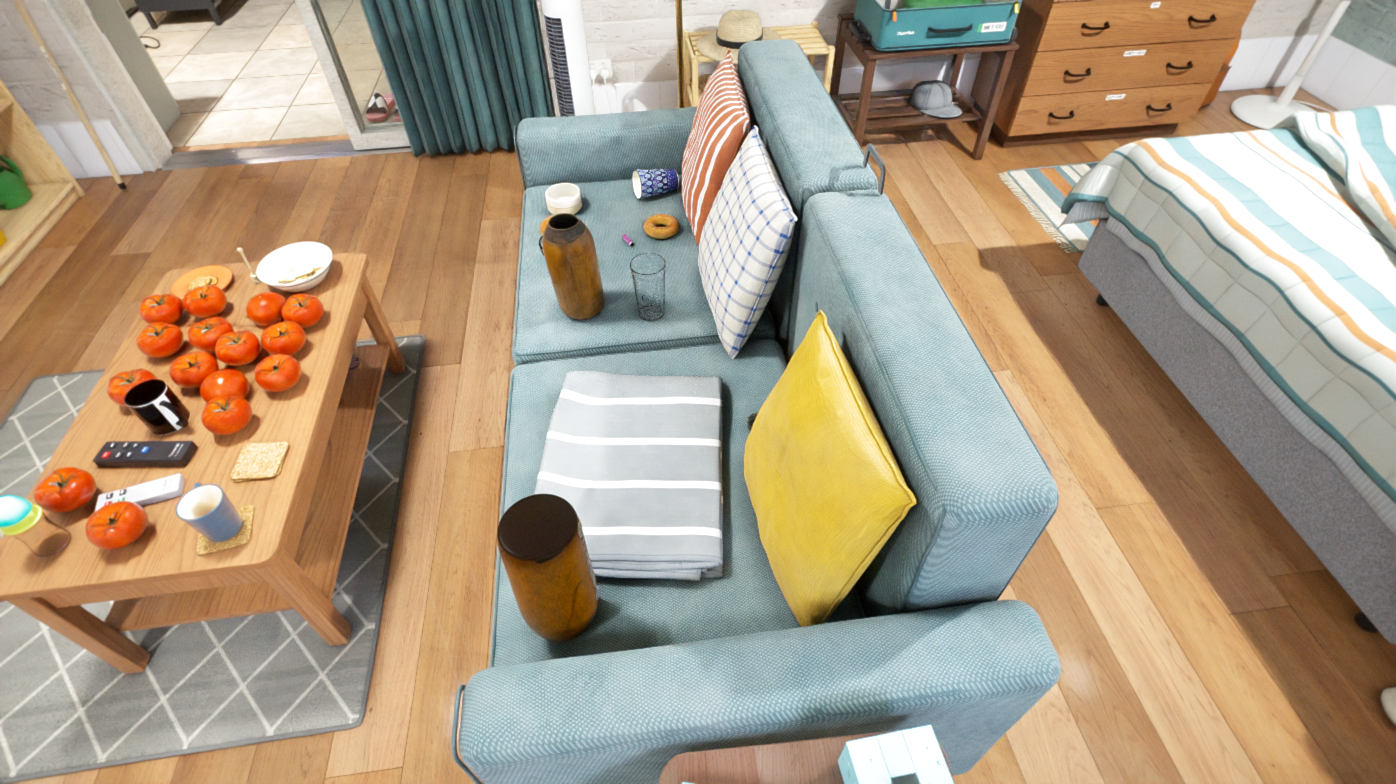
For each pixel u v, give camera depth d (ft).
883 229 4.369
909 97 10.320
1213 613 5.480
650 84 10.385
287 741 4.946
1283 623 5.415
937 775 2.847
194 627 5.516
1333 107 11.222
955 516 3.016
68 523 4.538
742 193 5.132
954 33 8.845
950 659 3.323
